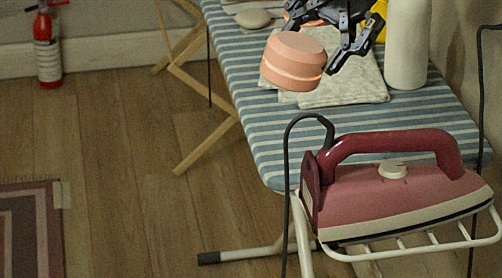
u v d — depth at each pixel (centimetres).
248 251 289.2
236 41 206.0
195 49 304.4
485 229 190.3
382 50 202.0
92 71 383.8
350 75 186.8
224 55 201.1
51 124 352.7
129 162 332.4
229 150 337.8
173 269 287.2
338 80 186.1
